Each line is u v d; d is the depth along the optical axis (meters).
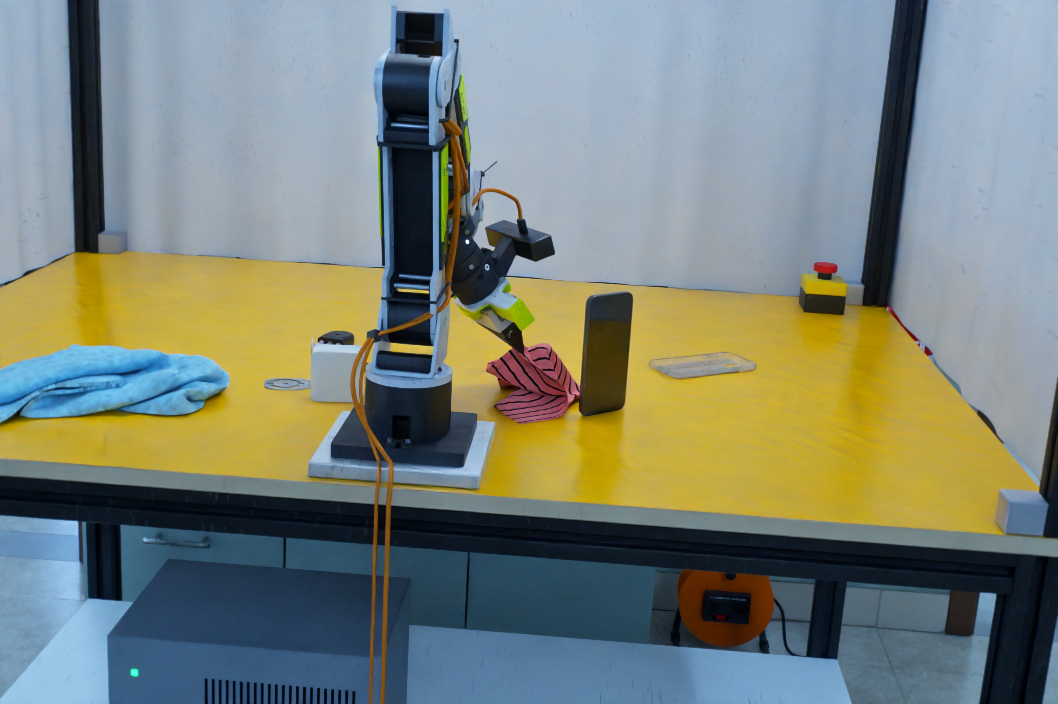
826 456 1.559
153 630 1.903
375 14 2.330
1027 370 1.588
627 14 2.307
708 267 2.410
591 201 2.388
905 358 2.018
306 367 1.795
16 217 2.186
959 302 1.905
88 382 1.563
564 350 1.954
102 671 2.319
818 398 1.787
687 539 1.389
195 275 2.298
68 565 3.265
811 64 2.302
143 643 1.881
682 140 2.356
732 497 1.414
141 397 1.564
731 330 2.129
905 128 2.276
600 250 2.414
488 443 1.489
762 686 2.396
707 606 2.949
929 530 1.359
